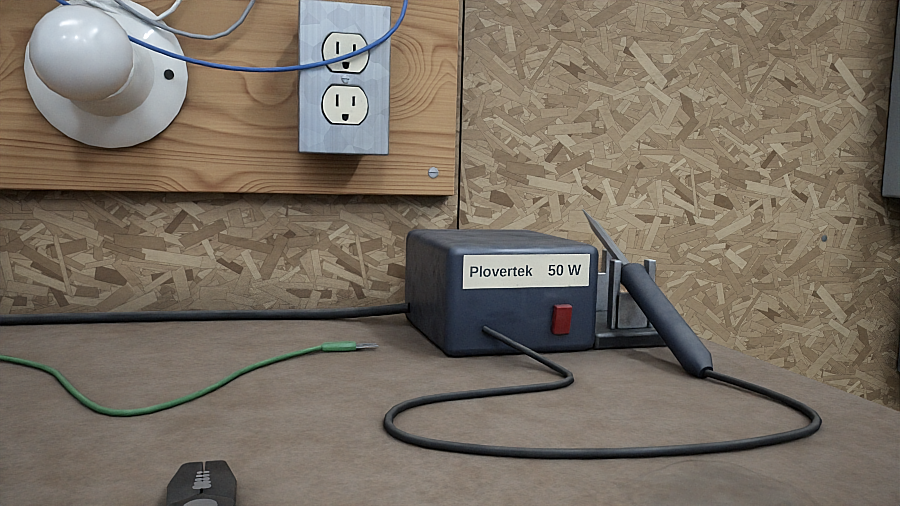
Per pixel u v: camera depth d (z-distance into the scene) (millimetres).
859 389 842
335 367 467
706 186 757
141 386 417
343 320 607
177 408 382
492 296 496
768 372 481
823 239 804
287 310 603
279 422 365
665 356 516
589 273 514
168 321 587
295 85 615
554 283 507
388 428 352
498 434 357
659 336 541
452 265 488
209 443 336
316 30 564
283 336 546
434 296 519
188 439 340
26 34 557
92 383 421
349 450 332
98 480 294
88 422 359
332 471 309
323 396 408
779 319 801
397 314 637
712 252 768
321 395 410
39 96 554
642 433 363
